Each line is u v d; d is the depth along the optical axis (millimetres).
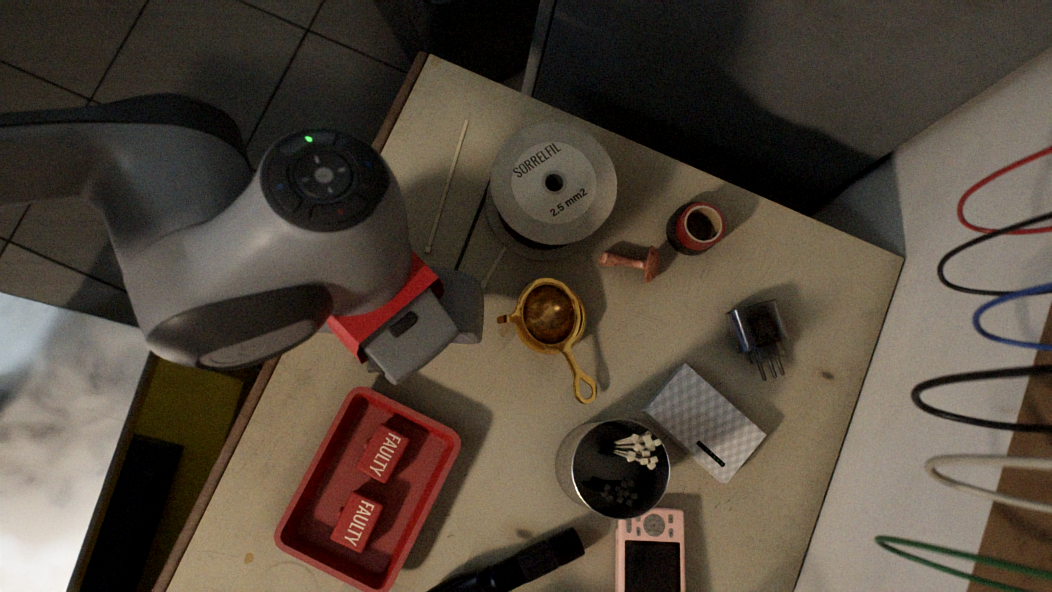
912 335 749
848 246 822
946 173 821
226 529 728
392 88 1766
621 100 1077
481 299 684
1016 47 702
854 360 801
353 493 717
